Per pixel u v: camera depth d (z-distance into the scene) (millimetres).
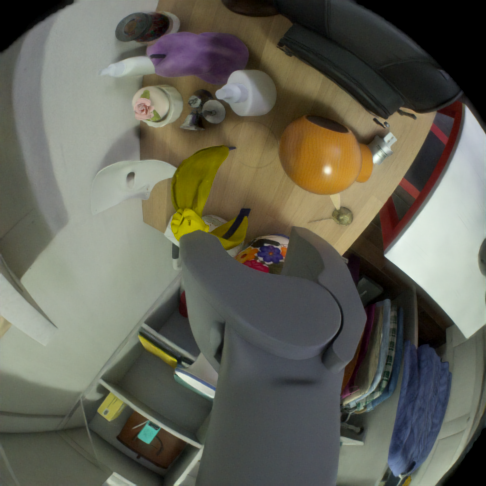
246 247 350
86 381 715
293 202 324
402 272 1124
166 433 826
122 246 555
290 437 59
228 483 51
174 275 1087
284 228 369
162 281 978
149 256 734
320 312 92
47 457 323
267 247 325
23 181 202
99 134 282
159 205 494
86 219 381
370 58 55
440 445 348
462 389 504
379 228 1058
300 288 103
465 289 225
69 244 370
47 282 353
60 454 403
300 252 152
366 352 897
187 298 148
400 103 85
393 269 1161
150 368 1167
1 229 202
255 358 88
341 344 78
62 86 151
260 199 353
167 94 244
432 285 294
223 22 133
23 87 94
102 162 332
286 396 72
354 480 538
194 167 242
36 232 276
